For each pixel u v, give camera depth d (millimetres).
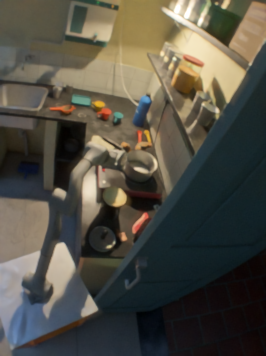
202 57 1071
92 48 1561
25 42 1414
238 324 1722
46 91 1647
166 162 1374
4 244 1593
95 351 1303
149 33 1518
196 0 826
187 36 1249
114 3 1170
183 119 843
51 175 1921
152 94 1754
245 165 366
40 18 1301
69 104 1617
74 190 637
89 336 1364
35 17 1288
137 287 935
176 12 1019
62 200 626
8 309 696
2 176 1990
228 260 783
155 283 910
